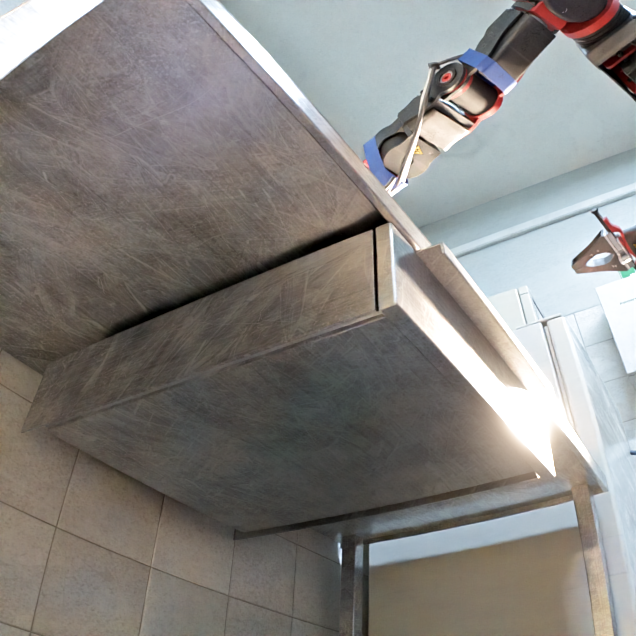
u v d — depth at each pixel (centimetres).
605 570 110.7
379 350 69.2
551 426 108.1
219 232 76.5
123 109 63.2
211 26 54.6
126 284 83.8
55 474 96.2
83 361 89.4
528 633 115.5
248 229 76.0
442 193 321.7
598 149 294.8
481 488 94.8
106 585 93.6
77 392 84.2
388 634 131.4
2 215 74.6
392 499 98.0
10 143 66.3
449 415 78.8
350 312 65.2
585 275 256.4
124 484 107.7
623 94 269.4
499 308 195.6
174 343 79.1
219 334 75.1
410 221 76.9
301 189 71.2
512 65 81.1
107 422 82.9
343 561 143.3
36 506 90.2
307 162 68.4
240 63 59.1
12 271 82.3
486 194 320.8
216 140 66.3
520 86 271.3
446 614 128.3
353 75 271.7
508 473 90.8
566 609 115.1
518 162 304.4
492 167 307.6
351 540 146.5
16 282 83.9
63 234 77.0
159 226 75.9
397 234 72.2
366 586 156.3
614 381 216.0
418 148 88.5
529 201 307.2
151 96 62.1
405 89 276.3
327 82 275.0
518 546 131.5
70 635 82.9
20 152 67.3
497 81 82.3
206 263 80.5
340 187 70.9
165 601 101.9
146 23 55.5
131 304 86.8
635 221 260.6
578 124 284.7
